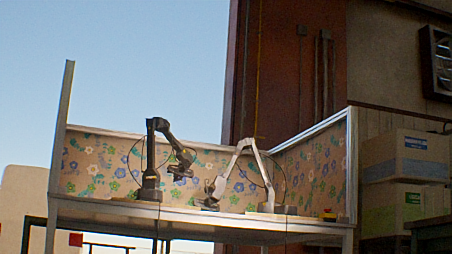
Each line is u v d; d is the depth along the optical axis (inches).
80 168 142.93
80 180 142.14
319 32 222.44
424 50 244.95
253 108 205.21
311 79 216.41
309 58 218.55
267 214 104.83
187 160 116.61
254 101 204.11
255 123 201.87
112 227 139.75
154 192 100.13
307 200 133.04
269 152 158.03
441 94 236.90
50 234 91.73
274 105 208.31
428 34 243.30
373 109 222.55
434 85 235.75
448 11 262.17
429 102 242.40
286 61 214.77
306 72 216.46
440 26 256.48
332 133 125.64
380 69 237.26
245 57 203.71
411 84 241.51
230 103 204.42
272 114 207.11
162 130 112.20
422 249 109.85
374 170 201.13
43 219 144.69
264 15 216.85
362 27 239.99
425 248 109.90
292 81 213.40
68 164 142.20
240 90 205.34
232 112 202.11
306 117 211.46
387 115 224.15
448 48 261.60
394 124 224.22
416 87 242.21
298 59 216.77
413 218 183.96
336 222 117.46
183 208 100.22
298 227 105.99
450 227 100.60
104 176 144.37
